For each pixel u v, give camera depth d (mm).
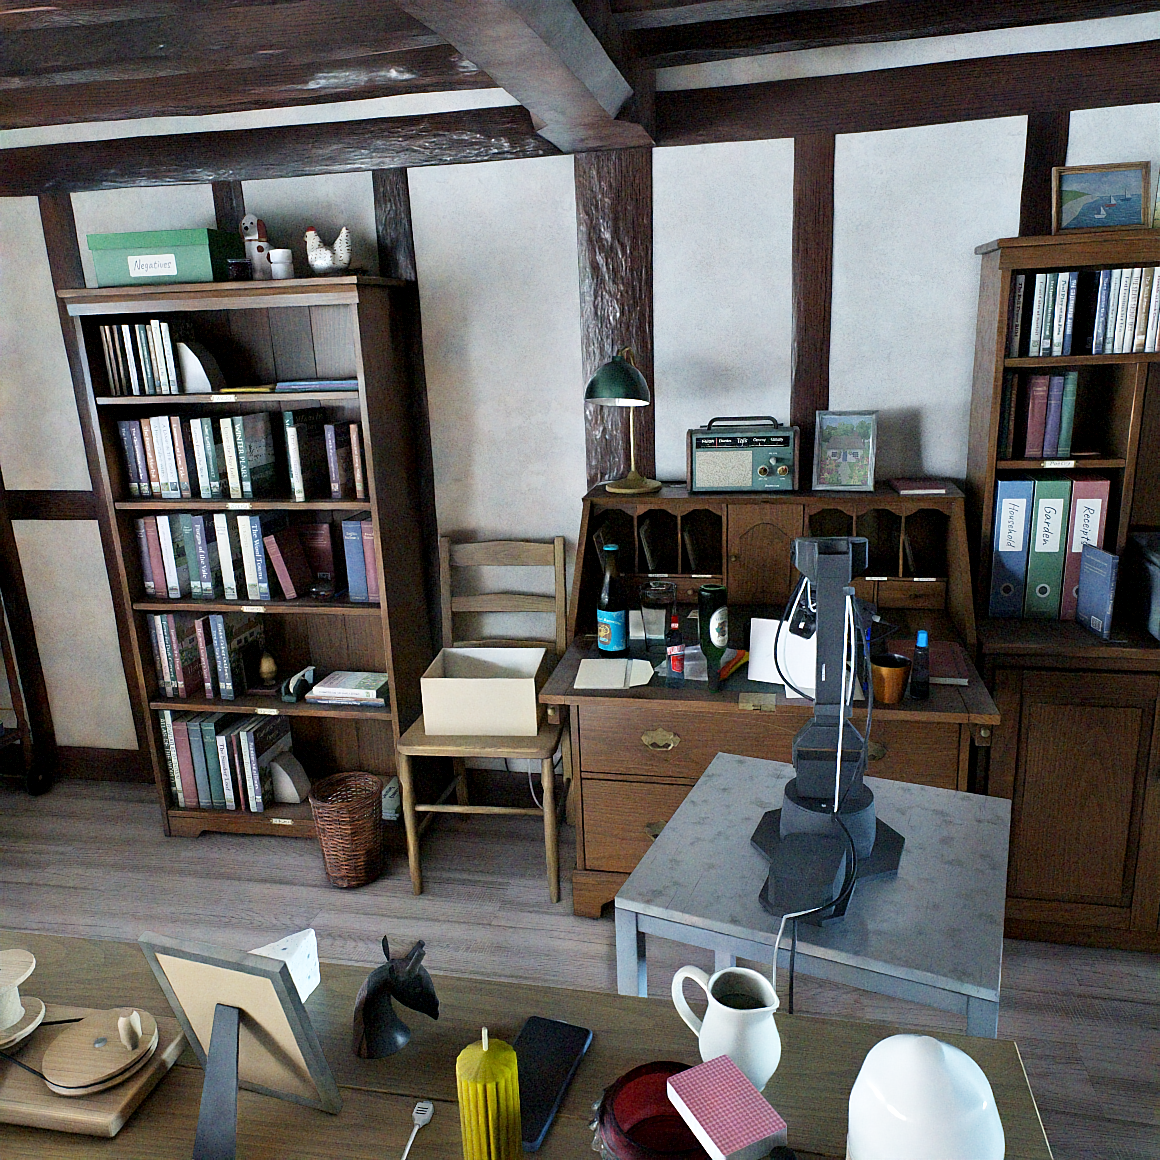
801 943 1168
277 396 2518
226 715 2945
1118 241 2052
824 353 2491
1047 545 2239
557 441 2709
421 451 2799
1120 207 2140
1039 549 2245
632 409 2511
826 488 2420
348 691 2764
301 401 2814
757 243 2459
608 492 2538
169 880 2748
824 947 1157
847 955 1145
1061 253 2086
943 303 2406
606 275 2555
